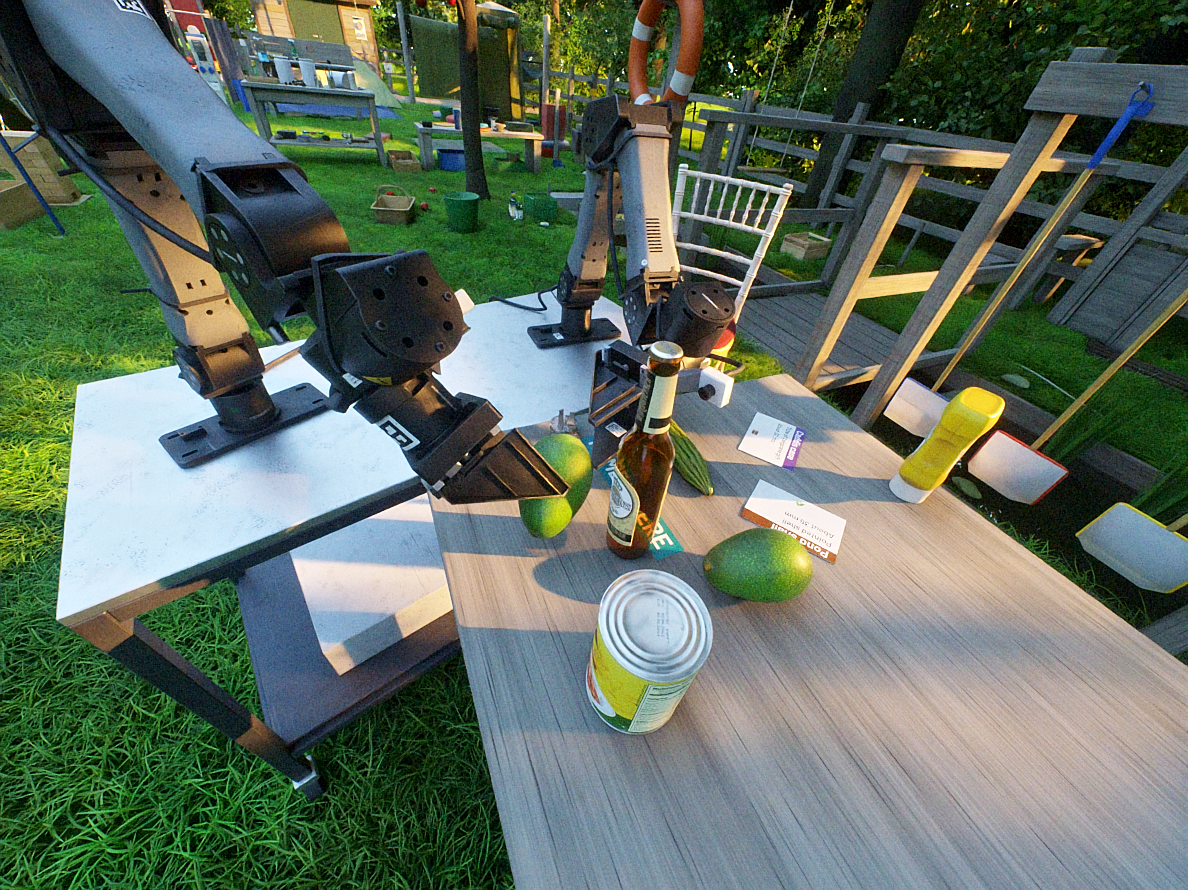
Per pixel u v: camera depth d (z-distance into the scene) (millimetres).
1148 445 2054
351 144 4942
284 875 756
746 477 547
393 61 16244
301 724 746
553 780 296
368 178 4559
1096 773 332
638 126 509
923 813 302
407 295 243
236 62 8401
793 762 317
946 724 348
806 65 5773
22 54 285
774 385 727
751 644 382
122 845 763
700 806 293
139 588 416
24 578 1086
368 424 623
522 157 6523
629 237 555
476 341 834
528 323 914
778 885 267
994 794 315
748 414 654
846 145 4369
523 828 276
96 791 787
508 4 17362
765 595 380
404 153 5557
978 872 281
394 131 7209
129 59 266
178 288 433
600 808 287
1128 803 319
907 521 516
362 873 769
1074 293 3140
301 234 264
